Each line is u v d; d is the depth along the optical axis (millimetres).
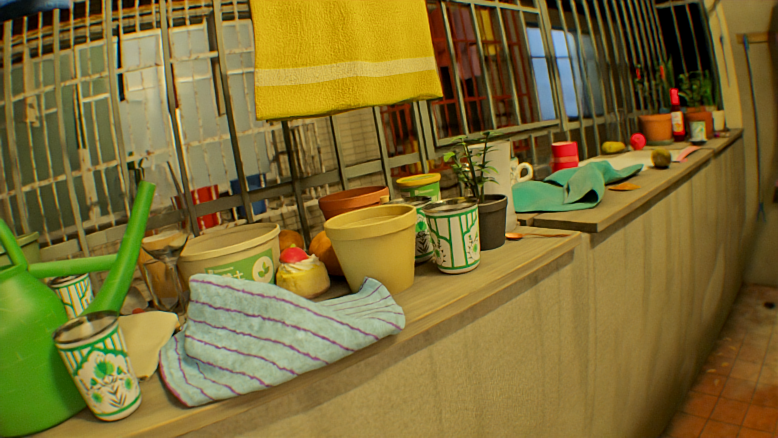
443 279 593
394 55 651
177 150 750
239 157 825
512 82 1284
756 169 1906
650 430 1147
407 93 681
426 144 1092
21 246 435
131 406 330
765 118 1779
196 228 781
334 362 426
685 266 1150
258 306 417
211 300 411
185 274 591
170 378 382
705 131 1569
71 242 640
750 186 1964
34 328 299
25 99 1688
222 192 2805
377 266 552
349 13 594
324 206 777
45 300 325
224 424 374
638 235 879
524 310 631
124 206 2524
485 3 1204
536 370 667
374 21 634
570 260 700
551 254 633
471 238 590
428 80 697
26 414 272
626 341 890
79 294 554
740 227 1895
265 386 368
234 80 2960
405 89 675
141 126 2558
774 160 1789
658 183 921
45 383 297
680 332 1193
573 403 762
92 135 2349
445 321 536
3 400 258
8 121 533
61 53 2141
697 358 1439
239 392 357
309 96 583
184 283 666
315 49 578
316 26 575
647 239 916
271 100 546
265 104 539
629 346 906
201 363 402
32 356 291
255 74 527
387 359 487
